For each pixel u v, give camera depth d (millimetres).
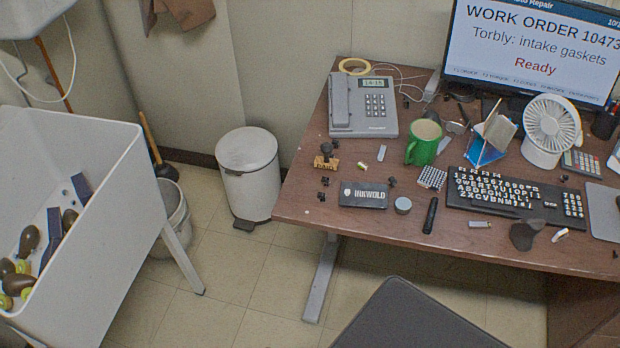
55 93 1378
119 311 1576
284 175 1979
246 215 1809
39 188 1223
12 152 1097
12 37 973
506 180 1005
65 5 1056
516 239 881
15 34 957
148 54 1657
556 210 933
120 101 1775
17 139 1110
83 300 874
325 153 1026
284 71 1549
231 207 1846
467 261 1685
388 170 1062
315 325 1532
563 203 942
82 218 831
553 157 1007
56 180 1295
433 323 1042
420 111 1216
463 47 1060
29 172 1174
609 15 851
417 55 1350
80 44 1449
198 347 1479
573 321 1218
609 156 1068
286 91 1616
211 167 2089
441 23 1241
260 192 1707
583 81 1006
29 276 1012
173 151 2081
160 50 1626
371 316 1073
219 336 1509
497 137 979
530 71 1045
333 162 1061
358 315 1089
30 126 1147
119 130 1049
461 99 1235
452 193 985
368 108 1161
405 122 1184
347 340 1034
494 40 1017
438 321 1045
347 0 1276
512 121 1157
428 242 912
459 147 1110
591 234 892
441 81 1303
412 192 1010
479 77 1110
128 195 999
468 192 977
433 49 1316
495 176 1007
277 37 1447
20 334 1151
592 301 1121
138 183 1035
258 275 1686
